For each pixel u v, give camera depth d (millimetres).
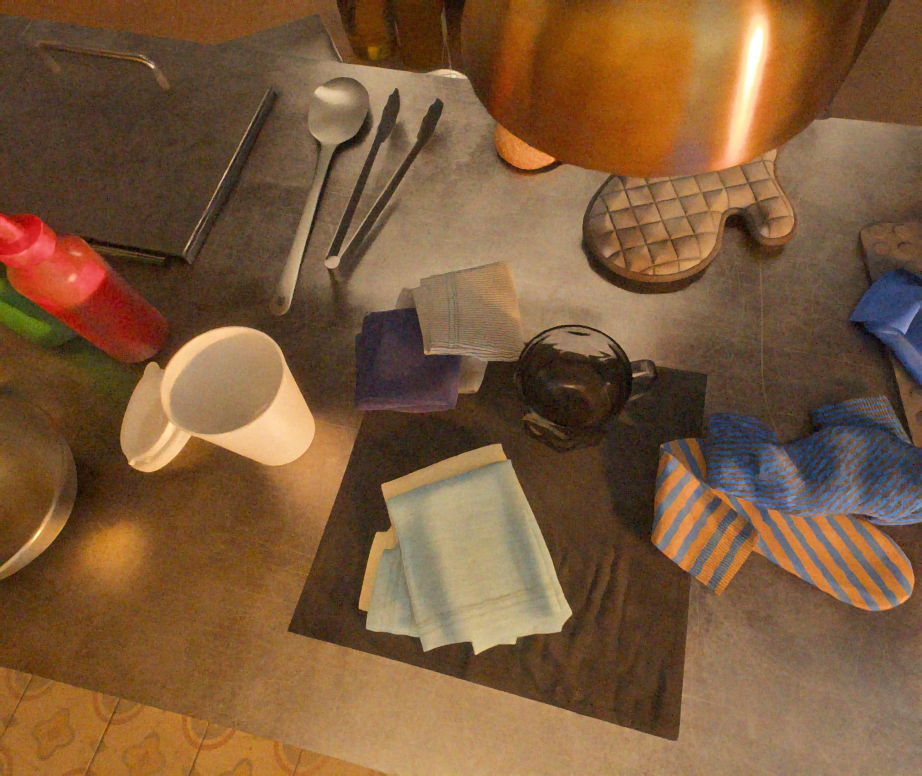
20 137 701
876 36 1976
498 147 662
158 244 628
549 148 262
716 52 218
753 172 611
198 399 484
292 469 536
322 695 461
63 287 480
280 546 509
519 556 474
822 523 489
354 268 624
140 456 506
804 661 453
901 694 441
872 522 483
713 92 228
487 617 460
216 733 1255
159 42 785
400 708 454
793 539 483
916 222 601
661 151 246
